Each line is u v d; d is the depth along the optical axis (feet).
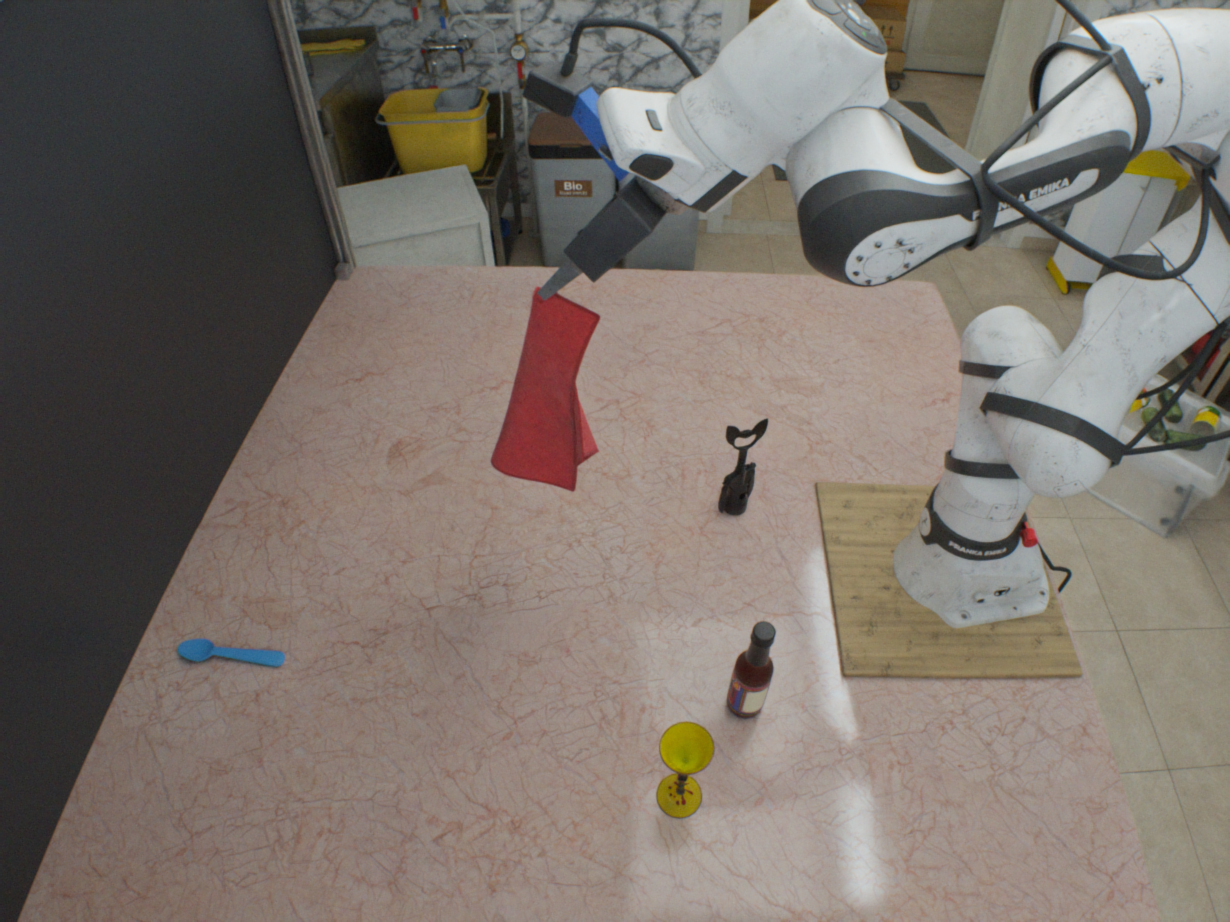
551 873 2.525
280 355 4.393
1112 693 6.045
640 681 3.051
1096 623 6.544
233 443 3.910
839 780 2.750
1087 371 2.259
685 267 10.334
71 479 2.695
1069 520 7.405
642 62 9.494
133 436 3.073
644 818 2.663
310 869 2.507
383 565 3.451
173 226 3.260
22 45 2.227
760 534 3.579
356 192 7.088
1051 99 1.564
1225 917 4.677
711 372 4.411
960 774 2.748
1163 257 2.116
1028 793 2.681
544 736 2.885
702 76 1.741
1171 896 4.836
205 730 2.863
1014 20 10.540
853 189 1.627
